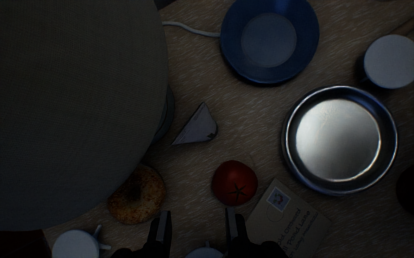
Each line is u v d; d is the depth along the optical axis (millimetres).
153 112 242
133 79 213
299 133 472
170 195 522
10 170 161
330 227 489
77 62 168
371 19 490
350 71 491
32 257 1625
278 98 504
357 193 441
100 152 208
